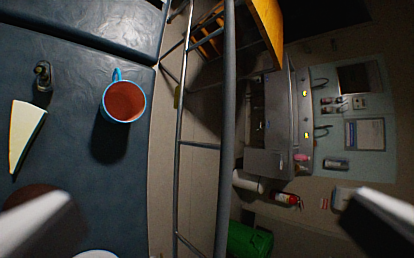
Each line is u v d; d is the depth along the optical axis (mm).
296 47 1864
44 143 221
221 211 254
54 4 214
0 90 155
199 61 1623
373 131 1109
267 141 1517
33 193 179
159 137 1212
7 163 160
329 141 1466
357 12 2756
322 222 1340
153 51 435
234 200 2093
